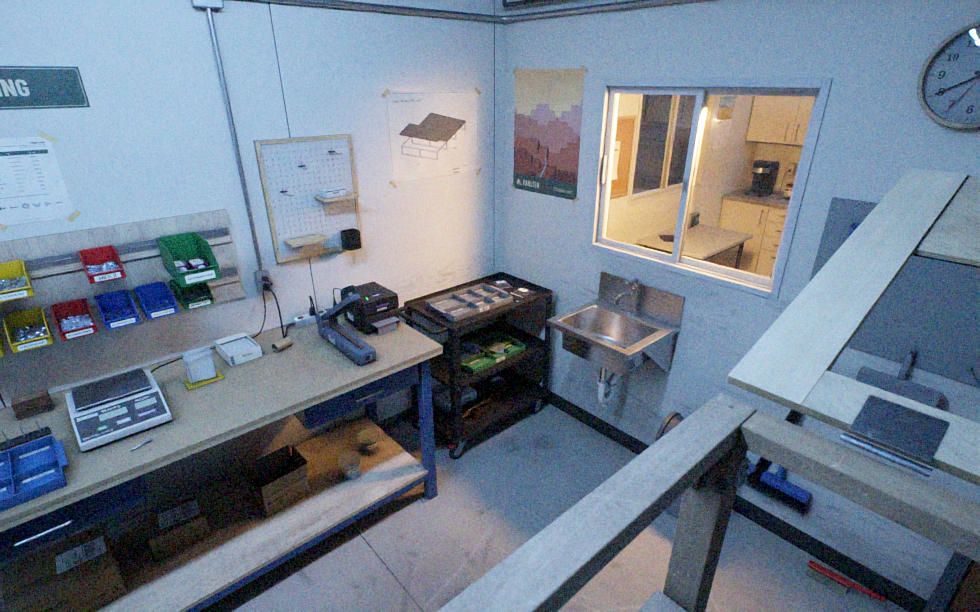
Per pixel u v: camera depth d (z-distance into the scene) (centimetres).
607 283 279.6
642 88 235.9
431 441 253.8
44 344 175.2
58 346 195.3
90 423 169.3
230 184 217.5
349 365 216.6
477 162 302.0
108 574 190.2
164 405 180.6
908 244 99.9
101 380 186.7
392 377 224.3
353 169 249.0
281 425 269.8
